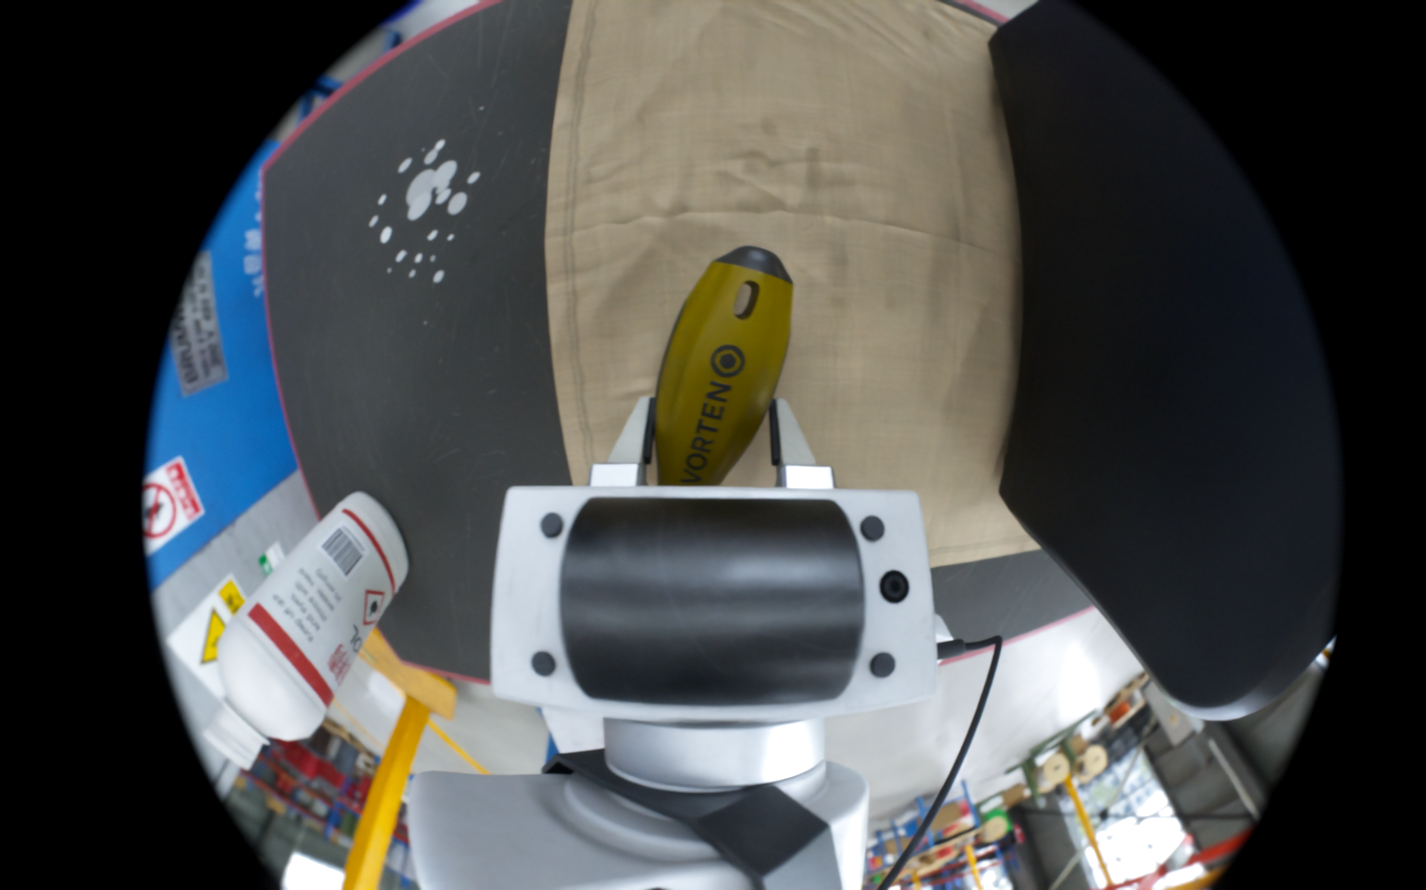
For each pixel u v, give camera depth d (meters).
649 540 0.071
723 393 0.113
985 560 0.206
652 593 0.066
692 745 0.073
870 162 0.103
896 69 0.072
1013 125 0.069
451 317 0.119
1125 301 0.063
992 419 0.161
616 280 0.124
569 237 0.111
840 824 0.063
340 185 0.056
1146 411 0.068
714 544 0.071
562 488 0.093
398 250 0.093
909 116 0.087
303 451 0.128
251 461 0.137
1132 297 0.060
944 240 0.118
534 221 0.106
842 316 0.137
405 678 1.331
